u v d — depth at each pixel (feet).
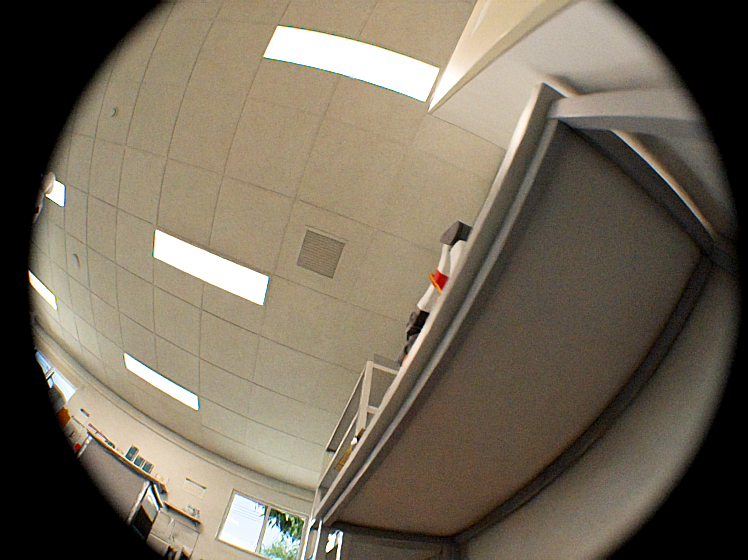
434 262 7.518
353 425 4.780
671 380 1.422
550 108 1.120
